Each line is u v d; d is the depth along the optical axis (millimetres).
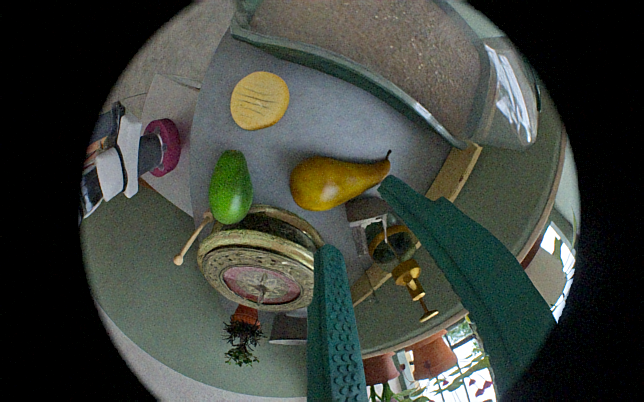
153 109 128
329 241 249
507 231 91
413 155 179
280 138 148
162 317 245
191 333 300
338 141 160
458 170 161
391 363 283
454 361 130
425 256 218
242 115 114
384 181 63
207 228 198
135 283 218
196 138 121
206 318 402
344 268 79
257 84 98
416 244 217
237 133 134
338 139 158
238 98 102
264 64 93
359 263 301
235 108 108
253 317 303
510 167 88
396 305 238
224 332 402
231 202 125
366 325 288
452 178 171
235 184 125
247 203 143
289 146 155
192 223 745
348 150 168
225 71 85
